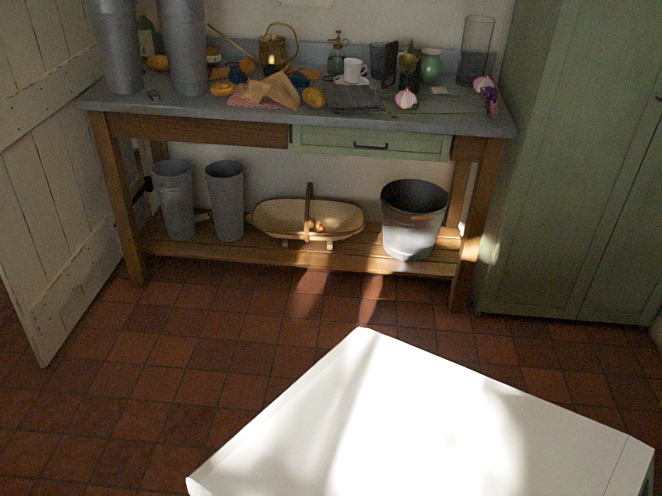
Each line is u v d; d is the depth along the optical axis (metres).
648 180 1.842
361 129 1.848
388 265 2.329
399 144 1.875
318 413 0.823
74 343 2.110
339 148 1.897
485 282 2.185
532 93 1.744
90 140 2.163
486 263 2.185
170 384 1.964
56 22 1.871
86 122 2.126
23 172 1.766
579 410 1.930
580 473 0.682
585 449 0.712
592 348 2.180
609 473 0.677
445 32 2.145
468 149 1.878
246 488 0.722
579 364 2.107
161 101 1.874
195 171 2.630
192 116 1.853
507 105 2.049
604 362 2.119
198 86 1.911
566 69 1.654
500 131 1.786
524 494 0.666
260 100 1.848
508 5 2.067
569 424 0.750
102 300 2.314
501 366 2.085
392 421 0.792
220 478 0.740
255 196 2.684
